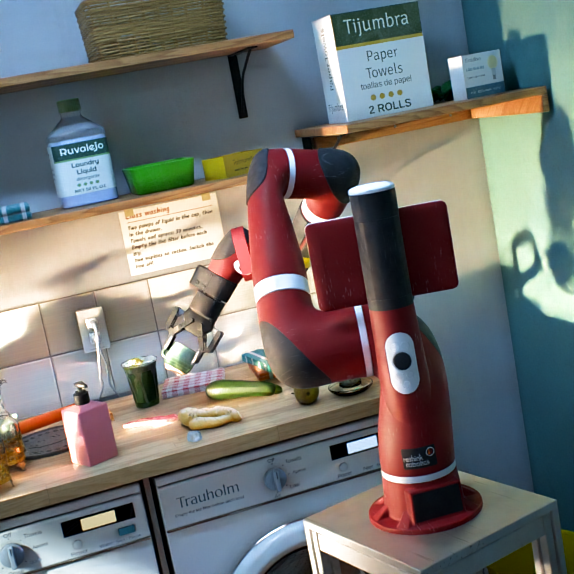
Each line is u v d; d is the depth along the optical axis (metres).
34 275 2.709
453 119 2.989
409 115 2.518
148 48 2.494
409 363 1.759
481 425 3.156
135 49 2.485
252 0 2.795
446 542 1.716
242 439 2.254
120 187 2.749
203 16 2.520
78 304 2.743
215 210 2.830
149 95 2.743
